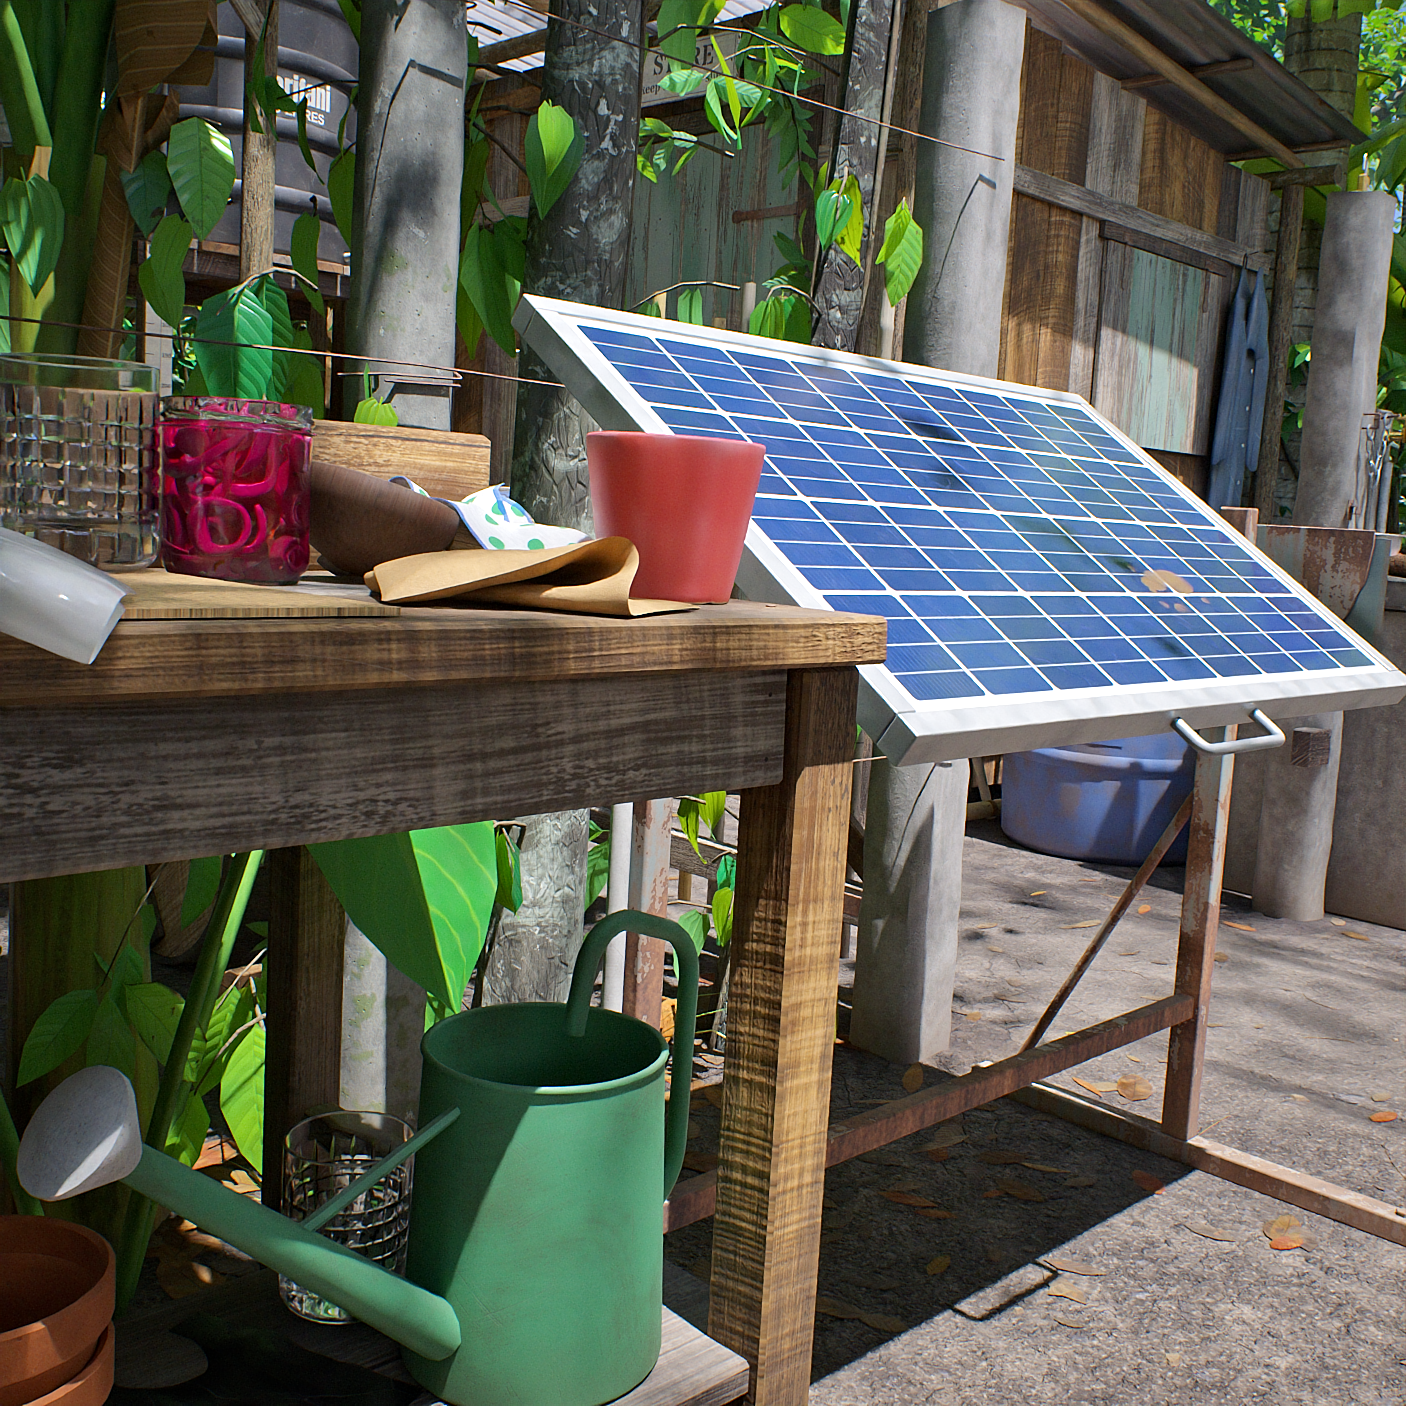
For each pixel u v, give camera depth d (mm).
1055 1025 2572
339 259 5214
